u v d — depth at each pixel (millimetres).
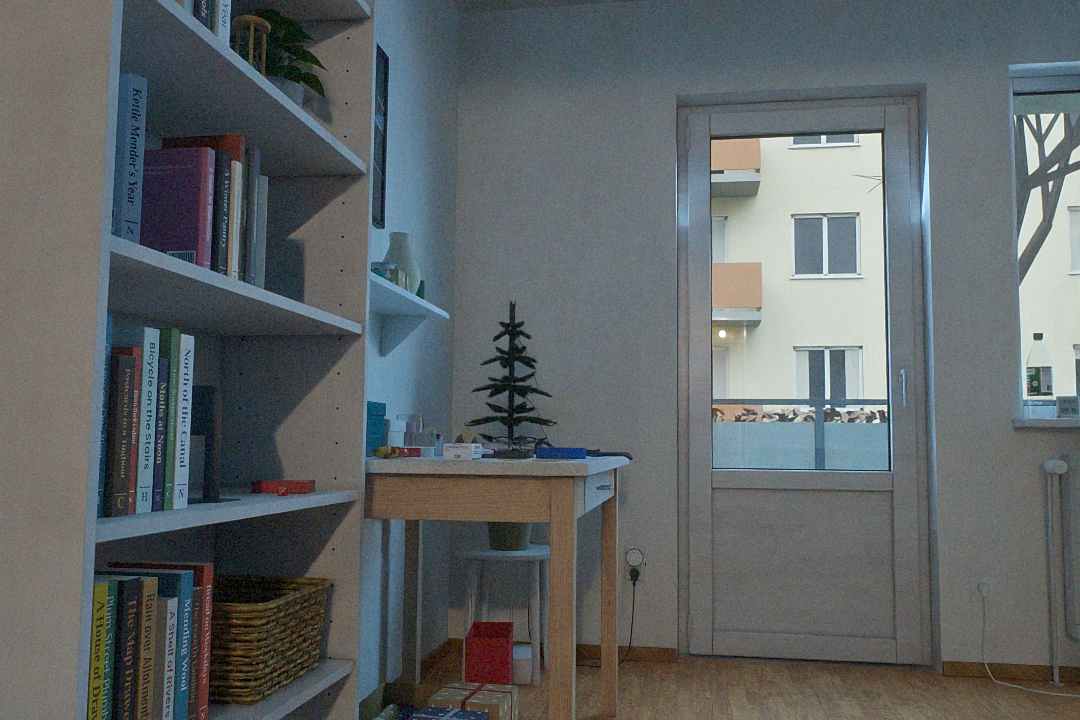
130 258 1016
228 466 1740
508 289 3575
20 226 967
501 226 3601
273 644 1422
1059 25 3330
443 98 3460
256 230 1397
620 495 3438
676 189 3549
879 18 3435
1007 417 3244
